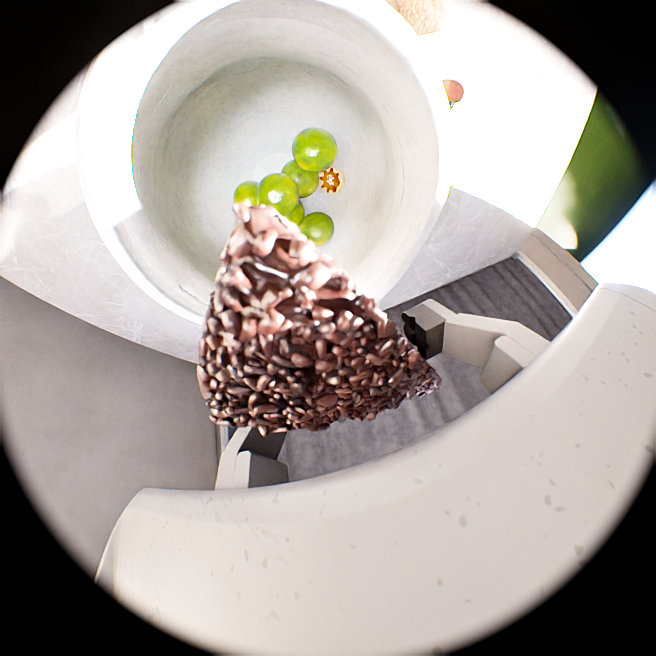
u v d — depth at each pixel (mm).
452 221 403
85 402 263
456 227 424
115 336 448
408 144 91
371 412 50
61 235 117
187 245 170
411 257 168
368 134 149
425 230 140
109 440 289
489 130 186
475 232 454
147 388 521
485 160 247
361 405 50
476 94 130
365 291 211
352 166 206
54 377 186
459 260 570
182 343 553
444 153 79
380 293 200
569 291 481
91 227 151
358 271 222
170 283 126
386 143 130
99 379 338
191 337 541
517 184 298
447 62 94
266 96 108
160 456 438
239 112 116
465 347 50
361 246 259
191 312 146
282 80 91
